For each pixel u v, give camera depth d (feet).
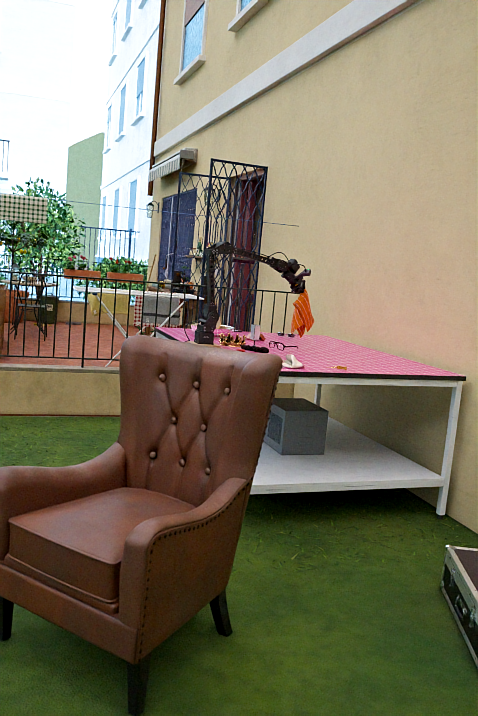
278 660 7.163
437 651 7.598
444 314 12.371
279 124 20.593
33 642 7.093
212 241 25.328
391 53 14.485
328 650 7.434
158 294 18.012
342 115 16.588
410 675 7.093
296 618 8.059
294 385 18.751
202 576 6.697
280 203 20.270
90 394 16.971
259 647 7.377
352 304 15.739
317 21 18.208
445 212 12.456
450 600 8.619
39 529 6.455
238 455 7.249
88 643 7.166
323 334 17.140
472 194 11.734
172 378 7.943
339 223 16.527
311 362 11.499
